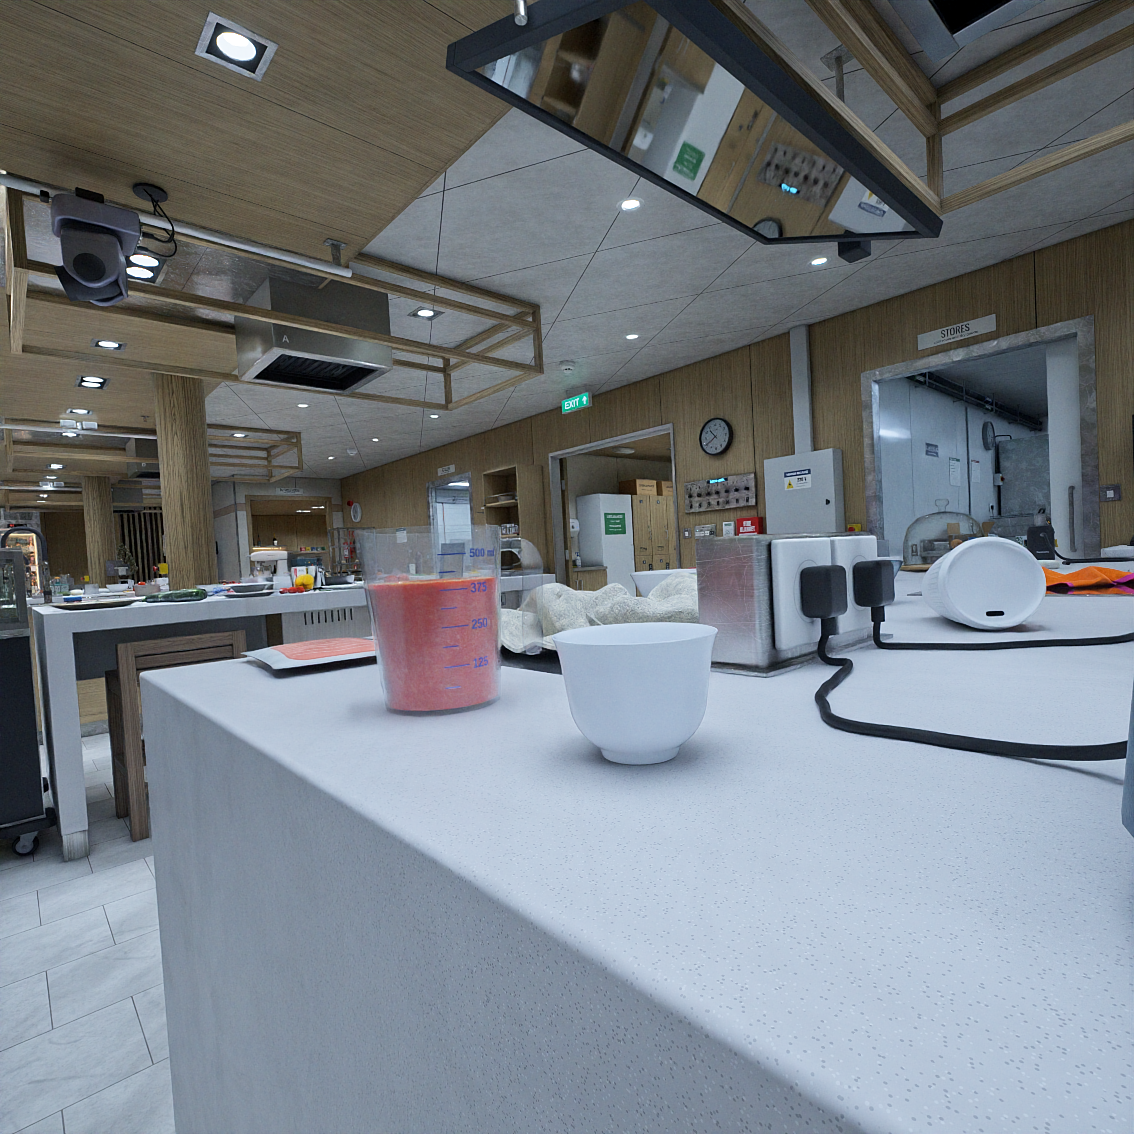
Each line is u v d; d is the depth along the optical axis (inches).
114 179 89.03
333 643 25.65
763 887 6.90
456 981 7.99
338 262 109.99
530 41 43.37
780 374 183.37
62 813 90.60
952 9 54.27
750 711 14.36
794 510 176.76
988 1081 4.30
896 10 51.62
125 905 77.78
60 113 76.04
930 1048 4.60
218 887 17.65
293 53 69.17
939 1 52.45
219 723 16.48
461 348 175.66
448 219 112.05
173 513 171.39
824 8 65.31
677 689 10.54
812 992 5.24
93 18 63.53
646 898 6.81
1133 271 126.06
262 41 67.25
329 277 118.91
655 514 361.63
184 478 171.78
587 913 6.59
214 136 81.49
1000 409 274.60
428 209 108.55
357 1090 10.76
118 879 84.71
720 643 19.51
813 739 12.04
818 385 175.21
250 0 62.51
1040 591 23.67
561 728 13.82
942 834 7.90
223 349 157.83
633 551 346.47
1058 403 139.83
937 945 5.76
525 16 41.58
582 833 8.51
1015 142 99.08
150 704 24.36
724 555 19.20
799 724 13.10
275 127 80.47
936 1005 5.02
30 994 61.76
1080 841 7.53
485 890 7.38
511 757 11.97
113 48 67.22
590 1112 6.18
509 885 7.25
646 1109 5.60
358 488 400.79
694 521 209.30
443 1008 8.29
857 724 12.19
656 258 131.32
